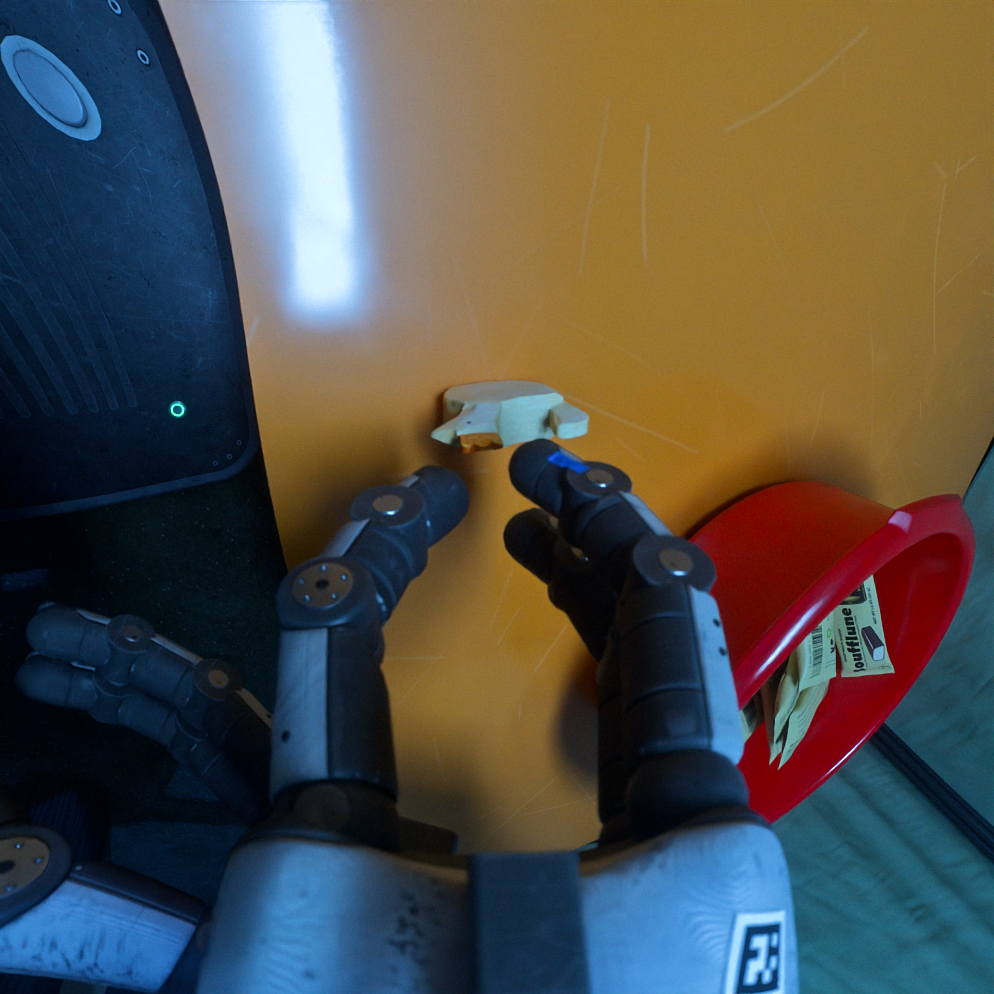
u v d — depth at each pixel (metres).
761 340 0.308
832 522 0.317
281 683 0.113
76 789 0.988
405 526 0.155
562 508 0.165
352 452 0.239
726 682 0.111
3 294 0.404
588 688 0.444
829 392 0.367
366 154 0.164
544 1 0.160
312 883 0.070
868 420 0.412
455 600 0.323
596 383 0.278
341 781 0.098
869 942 0.560
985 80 0.264
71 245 0.404
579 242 0.224
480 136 0.177
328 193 0.167
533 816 0.542
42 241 0.397
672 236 0.240
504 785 0.477
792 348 0.324
